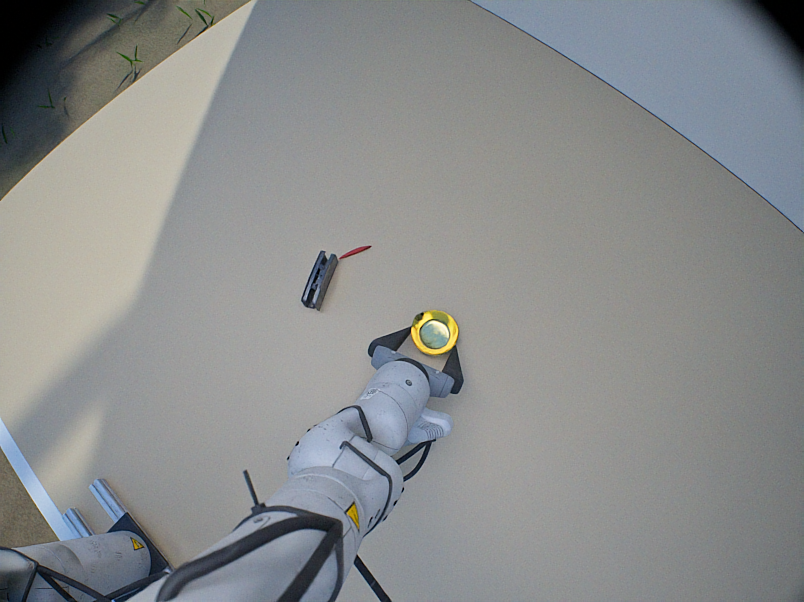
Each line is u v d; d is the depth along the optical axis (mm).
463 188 768
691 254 732
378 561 602
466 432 651
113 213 761
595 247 735
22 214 767
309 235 743
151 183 778
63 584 404
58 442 646
